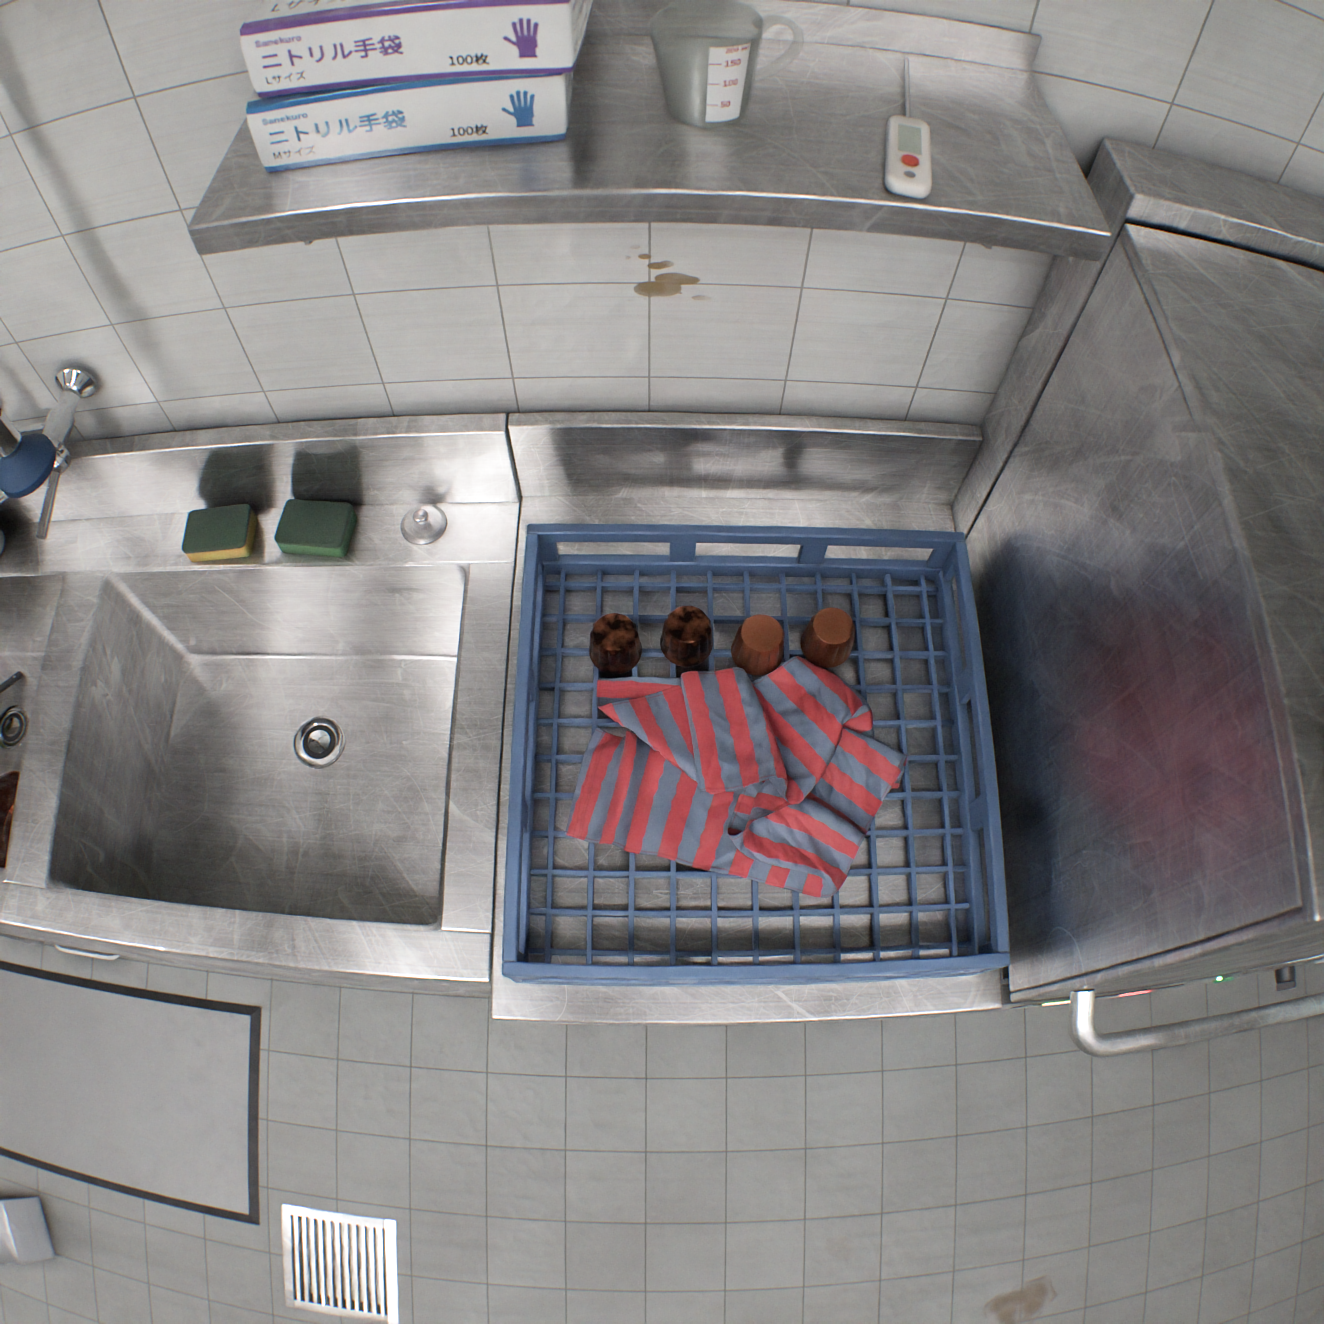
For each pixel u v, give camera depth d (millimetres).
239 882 1285
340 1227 1566
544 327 969
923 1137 1659
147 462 1091
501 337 982
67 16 527
